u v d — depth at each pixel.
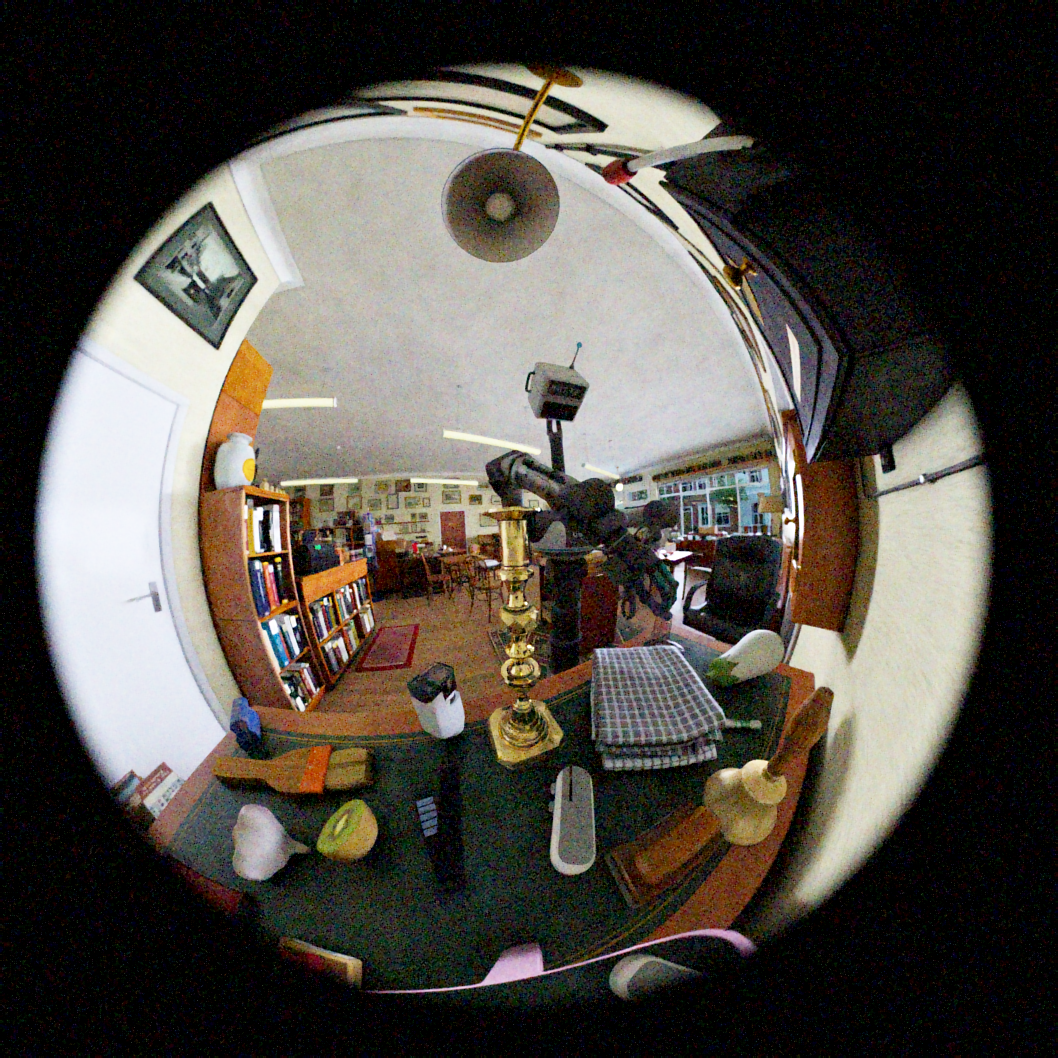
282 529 0.773
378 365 1.598
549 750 0.147
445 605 2.836
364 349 1.299
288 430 2.053
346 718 0.161
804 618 0.120
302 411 1.810
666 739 0.101
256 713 0.088
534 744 0.153
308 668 0.759
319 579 1.039
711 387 1.765
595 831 0.056
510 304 1.131
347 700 0.842
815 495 0.108
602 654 0.246
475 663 1.456
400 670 1.279
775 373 0.327
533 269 0.774
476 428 3.689
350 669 1.162
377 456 4.238
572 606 0.635
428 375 2.002
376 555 3.203
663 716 0.125
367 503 5.490
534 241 0.110
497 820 0.075
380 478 5.609
